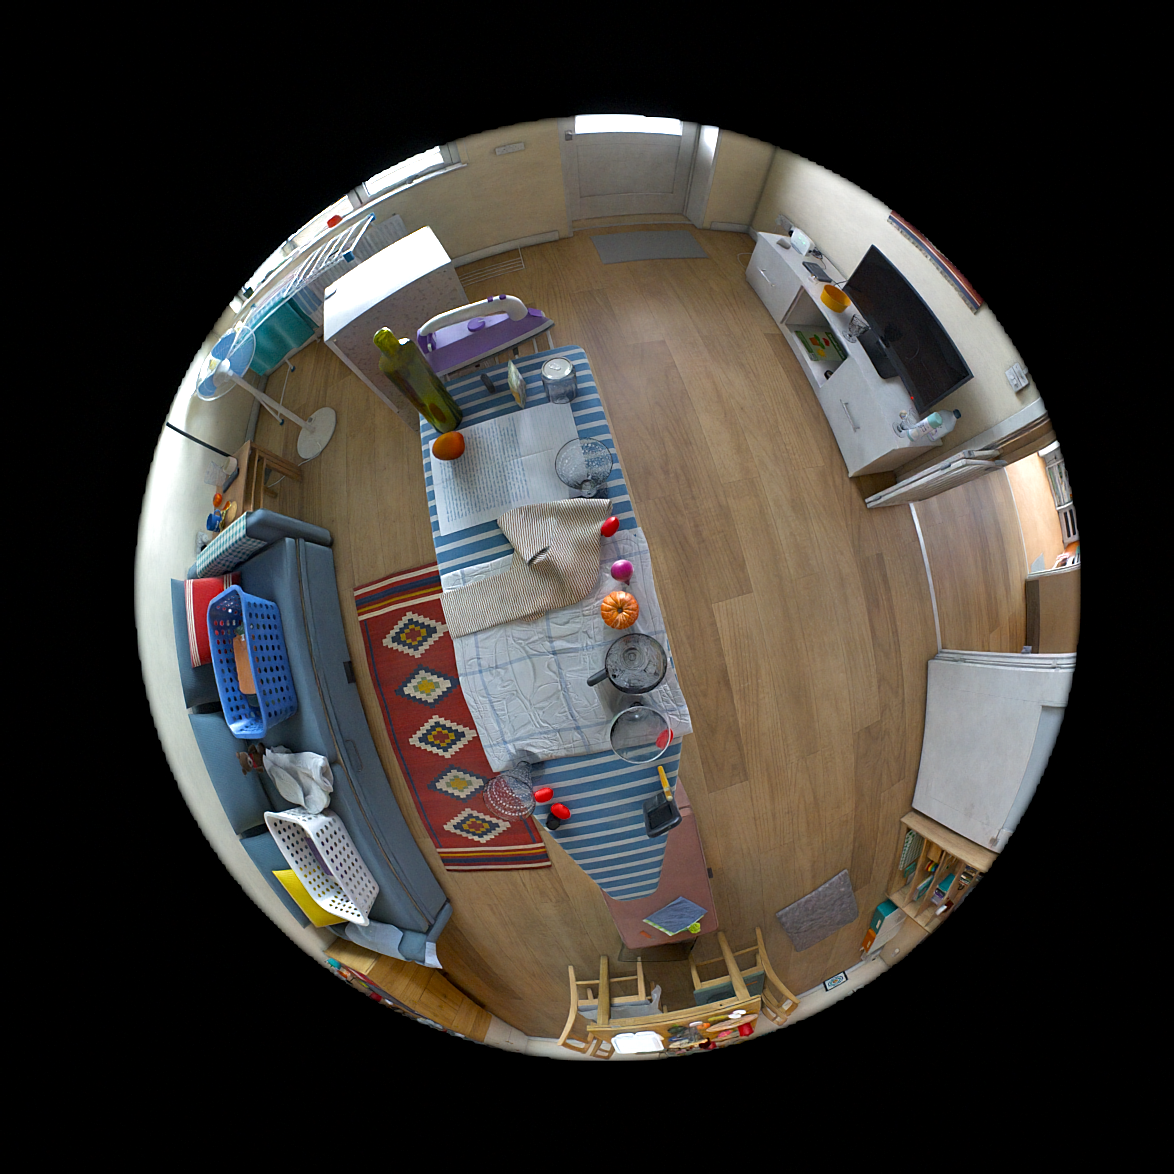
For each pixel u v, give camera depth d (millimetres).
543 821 668
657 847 663
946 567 1602
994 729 931
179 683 801
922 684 1560
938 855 1044
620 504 707
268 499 1636
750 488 1625
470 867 1502
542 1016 1375
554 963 1452
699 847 1144
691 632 1585
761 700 1565
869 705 1558
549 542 687
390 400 1303
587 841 665
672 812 571
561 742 679
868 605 1590
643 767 676
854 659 1574
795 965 1413
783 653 1578
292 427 1667
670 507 1619
